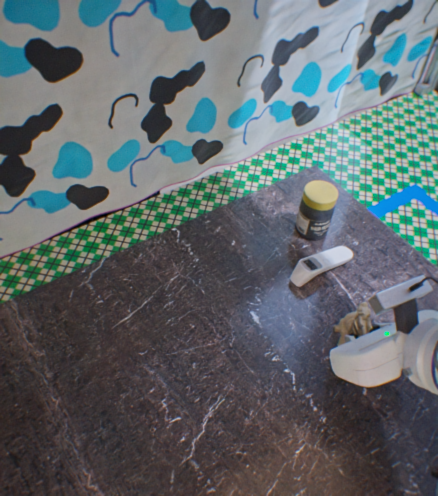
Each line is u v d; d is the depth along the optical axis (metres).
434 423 0.767
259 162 1.184
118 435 0.743
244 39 0.942
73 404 0.773
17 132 0.810
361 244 1.013
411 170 1.177
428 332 0.611
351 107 1.314
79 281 0.933
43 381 0.798
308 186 0.964
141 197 1.080
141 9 0.792
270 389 0.798
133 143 0.964
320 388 0.801
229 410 0.773
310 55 1.085
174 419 0.761
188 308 0.898
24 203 0.909
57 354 0.831
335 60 1.133
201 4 0.843
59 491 0.690
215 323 0.879
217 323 0.879
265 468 0.716
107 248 0.991
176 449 0.731
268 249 0.998
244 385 0.801
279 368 0.823
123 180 1.014
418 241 1.024
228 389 0.796
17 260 0.965
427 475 0.715
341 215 1.068
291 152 1.212
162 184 1.103
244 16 0.906
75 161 0.925
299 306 0.907
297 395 0.792
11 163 0.839
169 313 0.890
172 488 0.696
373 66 1.240
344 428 0.758
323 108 1.233
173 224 1.040
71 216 1.008
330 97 1.216
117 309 0.893
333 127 1.286
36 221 0.955
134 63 0.848
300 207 0.984
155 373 0.812
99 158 0.947
